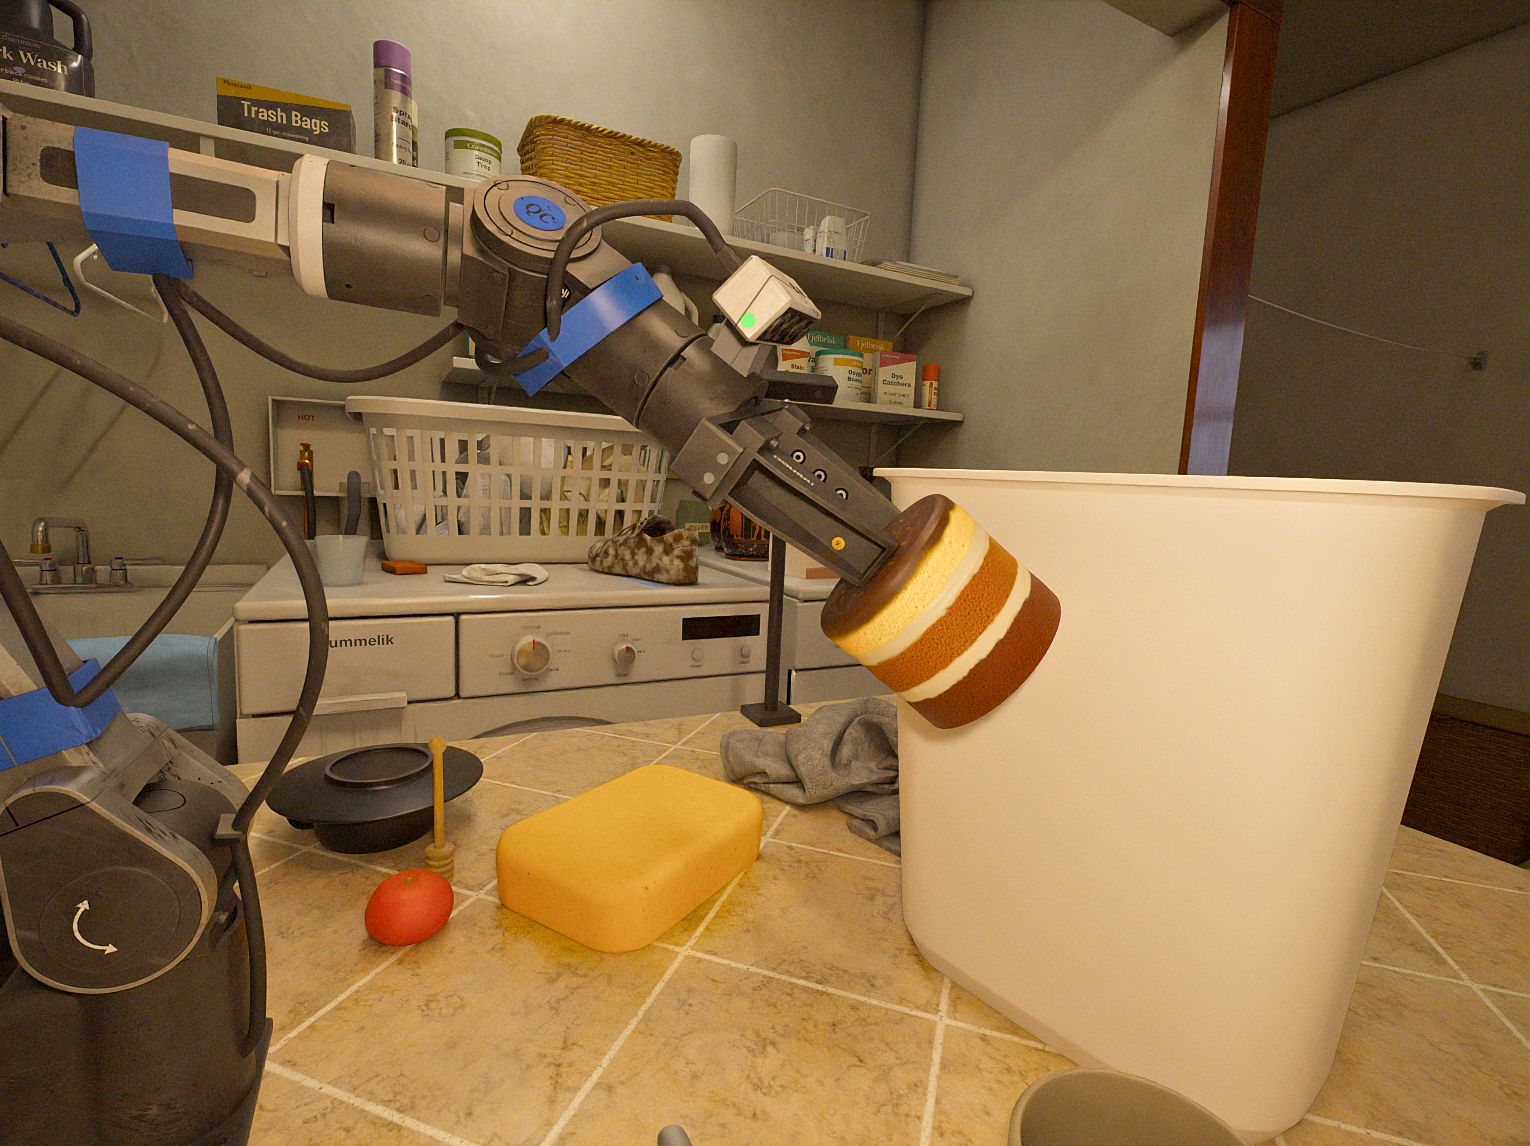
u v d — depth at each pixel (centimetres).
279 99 130.6
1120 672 35.0
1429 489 26.6
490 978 44.3
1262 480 28.8
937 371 206.2
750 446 29.9
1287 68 244.2
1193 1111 24.8
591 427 122.6
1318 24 220.9
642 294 33.5
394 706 88.4
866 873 58.3
